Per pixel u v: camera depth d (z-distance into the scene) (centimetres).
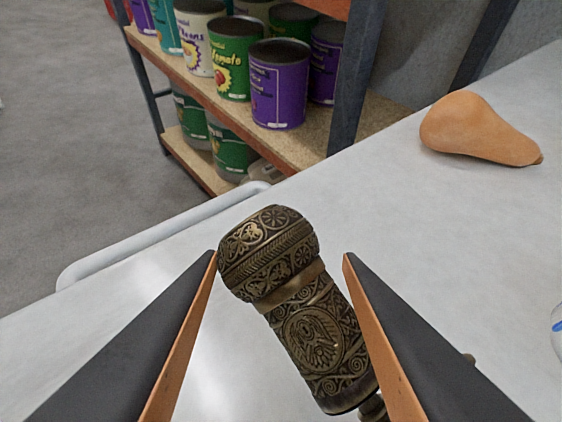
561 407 22.1
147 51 127.9
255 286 12.7
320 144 85.1
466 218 32.7
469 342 24.3
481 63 78.2
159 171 172.9
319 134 88.4
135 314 25.3
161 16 113.3
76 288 26.8
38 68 246.6
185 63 117.6
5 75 236.3
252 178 115.8
